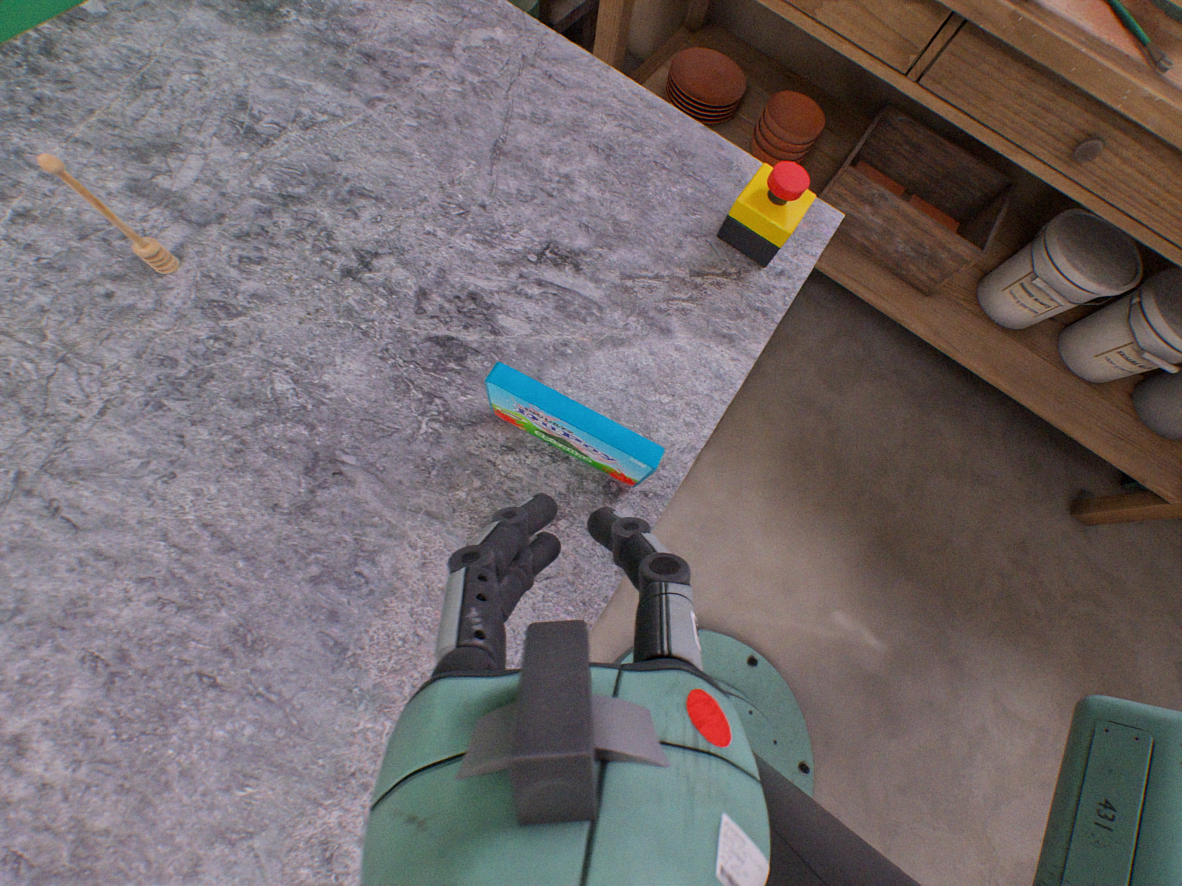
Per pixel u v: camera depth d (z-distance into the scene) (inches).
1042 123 28.61
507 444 15.55
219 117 17.79
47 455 13.46
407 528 14.29
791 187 16.74
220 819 11.58
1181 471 43.95
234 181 17.05
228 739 12.09
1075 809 11.59
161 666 12.35
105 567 12.84
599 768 3.38
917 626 45.39
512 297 17.26
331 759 12.28
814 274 56.99
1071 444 54.84
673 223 19.43
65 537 12.92
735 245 19.27
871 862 19.14
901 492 49.60
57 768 11.42
